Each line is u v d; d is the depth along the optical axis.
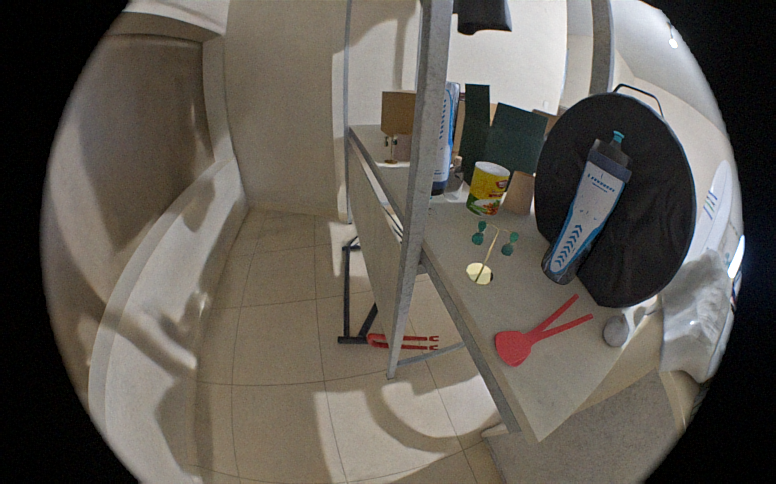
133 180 0.518
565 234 0.263
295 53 1.043
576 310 0.248
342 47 1.006
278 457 0.478
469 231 0.398
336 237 1.618
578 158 0.278
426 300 1.209
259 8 0.766
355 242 1.585
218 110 1.237
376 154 0.749
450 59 1.199
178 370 0.531
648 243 0.153
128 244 0.494
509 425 0.165
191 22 0.408
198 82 0.952
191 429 0.397
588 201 0.216
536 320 0.242
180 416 0.385
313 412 0.681
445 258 0.335
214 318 0.947
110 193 0.353
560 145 0.315
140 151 0.537
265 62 1.075
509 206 0.458
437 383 0.827
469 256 0.342
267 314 1.042
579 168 0.280
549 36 1.079
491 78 1.340
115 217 0.400
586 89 1.831
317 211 1.829
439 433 0.638
